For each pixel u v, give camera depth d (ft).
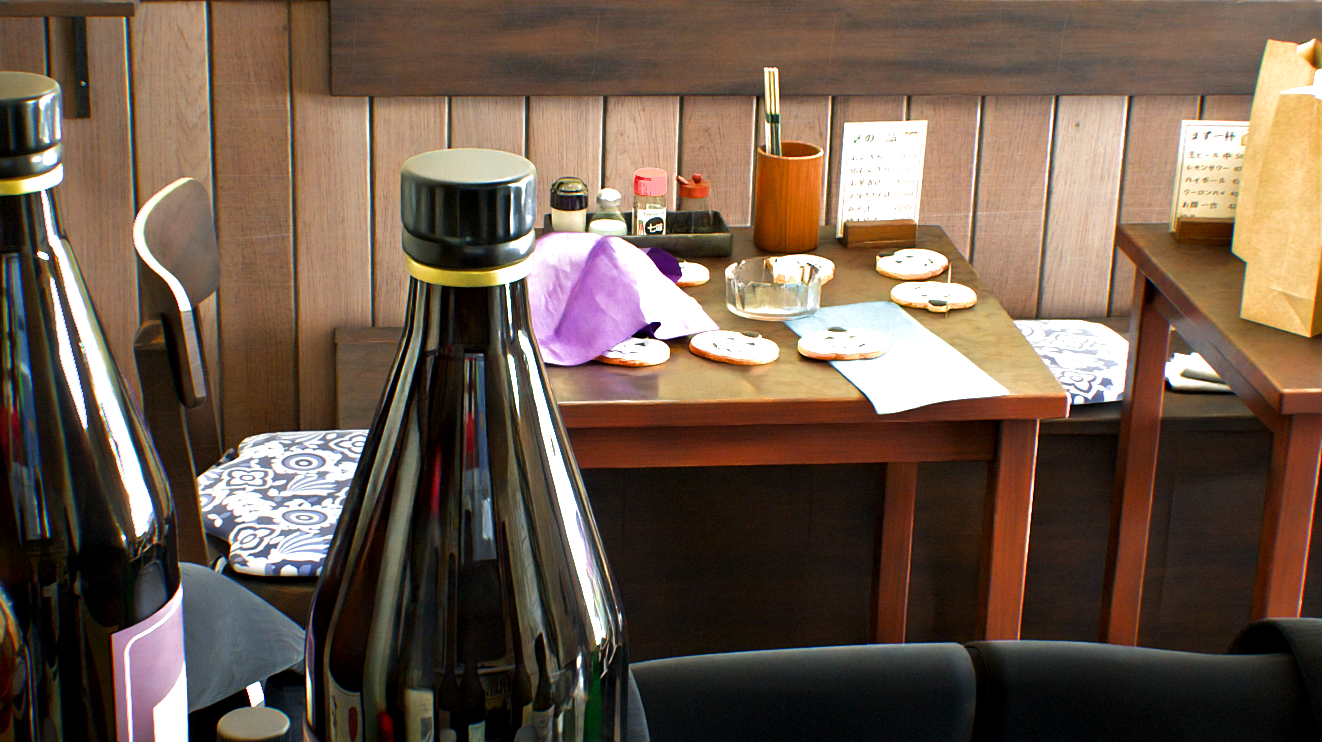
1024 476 8.768
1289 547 9.004
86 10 10.155
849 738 4.678
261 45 11.092
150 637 2.191
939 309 9.337
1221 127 10.119
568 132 11.412
